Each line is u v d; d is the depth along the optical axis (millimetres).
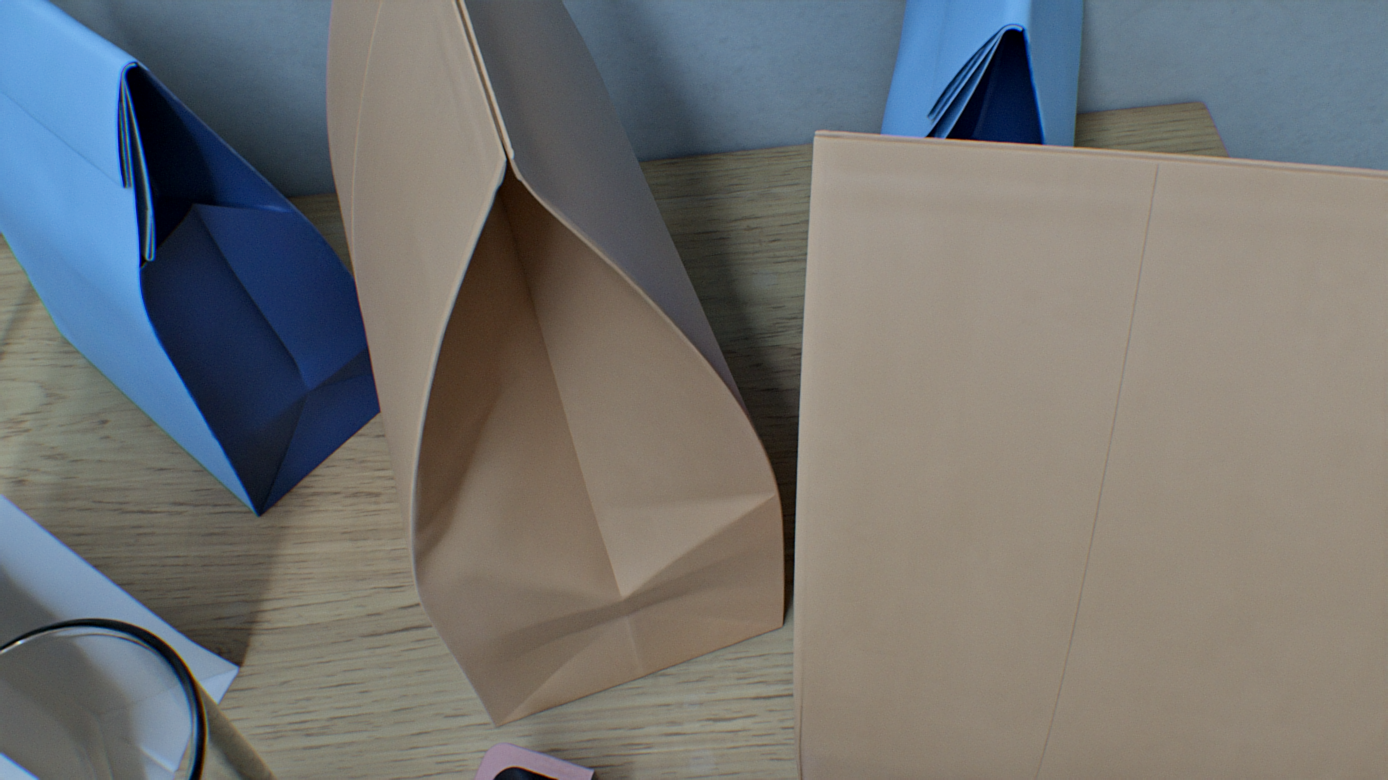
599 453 367
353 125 363
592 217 274
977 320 238
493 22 294
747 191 609
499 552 358
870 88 604
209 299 446
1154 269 228
